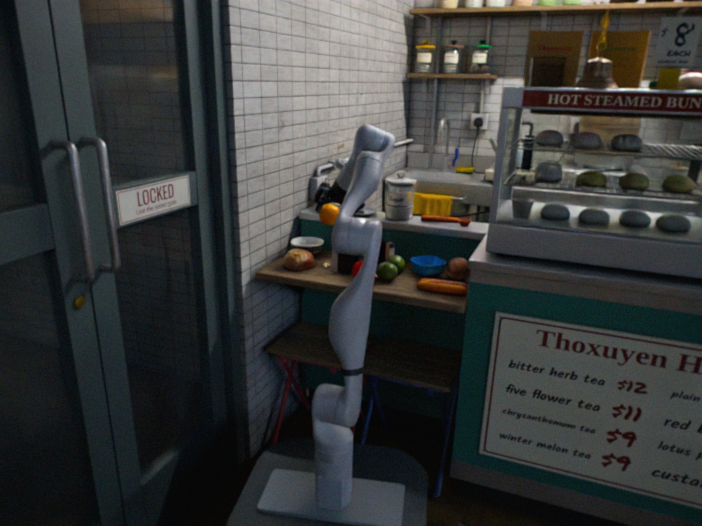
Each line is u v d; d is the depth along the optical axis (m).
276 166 1.825
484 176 2.741
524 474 1.656
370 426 2.163
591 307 1.432
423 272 1.727
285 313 2.047
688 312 1.347
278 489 1.406
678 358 1.384
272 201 1.834
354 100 2.362
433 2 2.902
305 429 2.136
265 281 1.870
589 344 1.457
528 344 1.520
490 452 1.669
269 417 2.049
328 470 1.307
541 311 1.484
